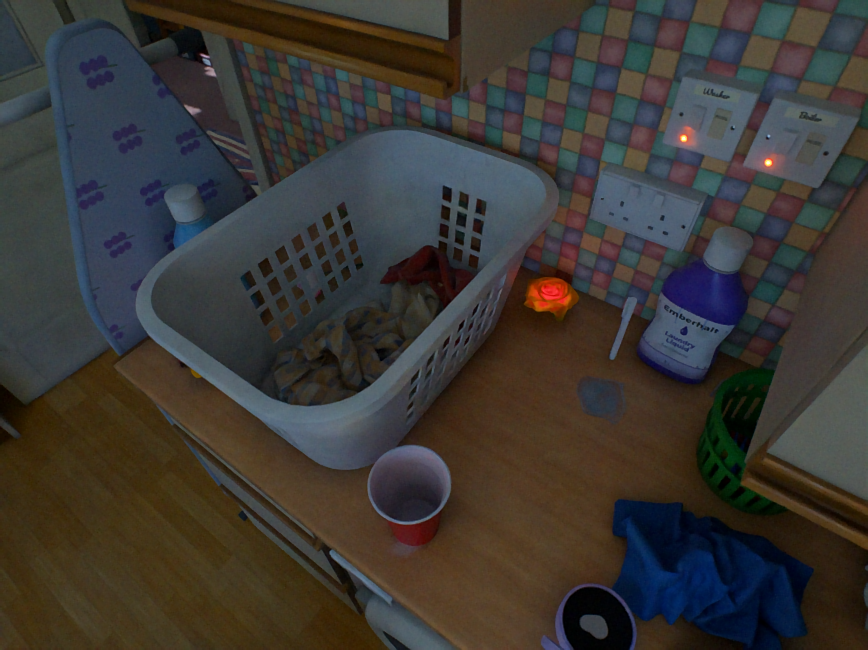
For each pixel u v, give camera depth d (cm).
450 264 96.2
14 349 176.1
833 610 58.5
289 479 71.5
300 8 49.0
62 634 138.3
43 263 171.8
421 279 90.2
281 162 126.1
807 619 58.0
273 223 75.4
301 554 112.4
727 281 66.2
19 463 173.2
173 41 74.7
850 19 49.8
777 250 68.5
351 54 50.4
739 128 59.2
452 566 63.3
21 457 174.7
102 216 73.5
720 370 81.7
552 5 53.9
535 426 76.0
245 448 74.8
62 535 156.5
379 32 44.9
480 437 75.0
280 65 104.0
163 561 150.9
